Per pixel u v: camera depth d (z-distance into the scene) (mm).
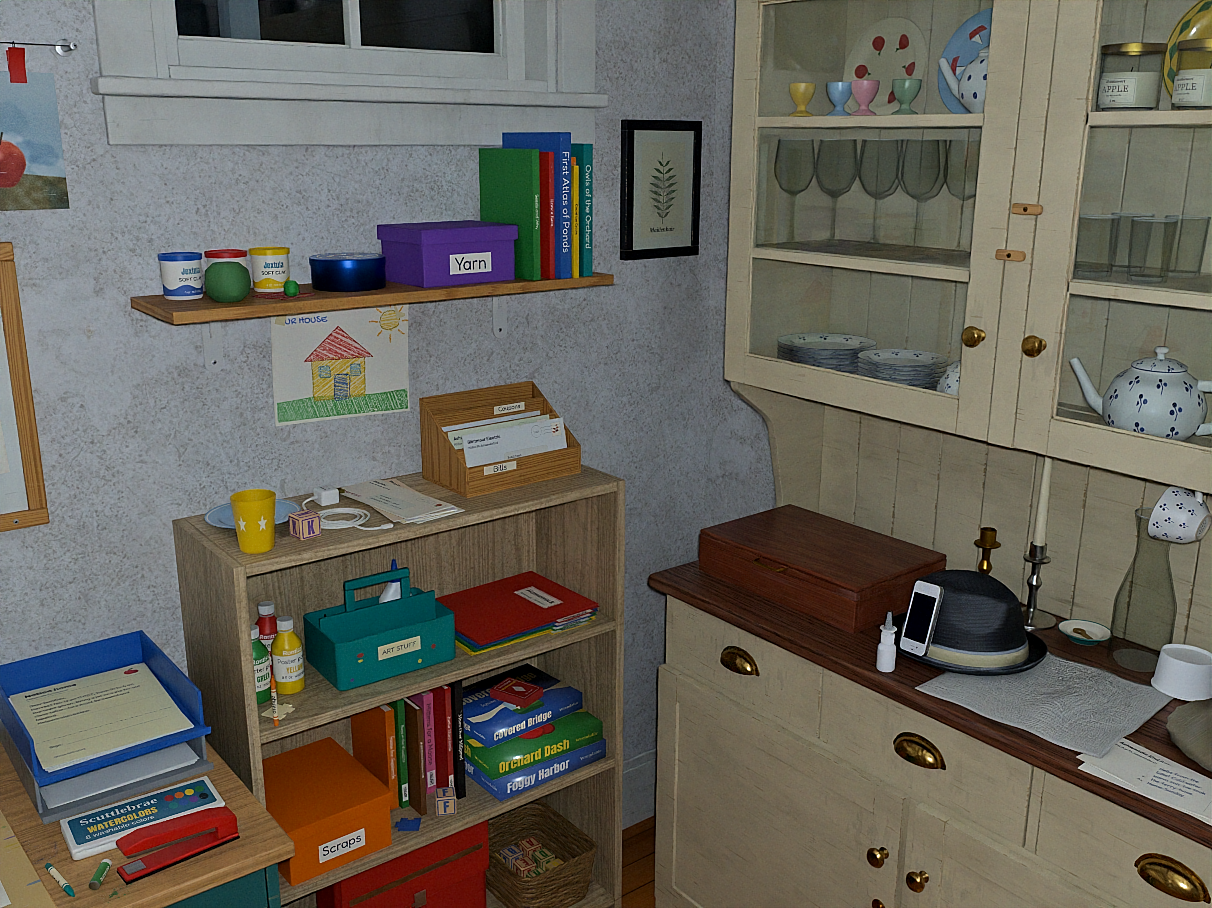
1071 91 1619
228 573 1815
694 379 2742
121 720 1805
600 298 2511
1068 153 1637
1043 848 1696
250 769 1891
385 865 2224
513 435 2237
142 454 1963
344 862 2063
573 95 2300
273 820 1664
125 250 1874
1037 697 1779
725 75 2558
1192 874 1514
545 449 2283
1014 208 1707
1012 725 1701
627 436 2647
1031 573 2055
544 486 2223
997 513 2164
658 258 2590
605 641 2382
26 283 1793
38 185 1725
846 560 2122
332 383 2154
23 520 1847
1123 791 1537
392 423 2254
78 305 1848
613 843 2484
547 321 2435
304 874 2013
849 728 1972
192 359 1981
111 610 1987
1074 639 1977
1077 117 1618
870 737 1936
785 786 2113
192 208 1926
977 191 1768
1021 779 1707
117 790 1733
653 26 2442
